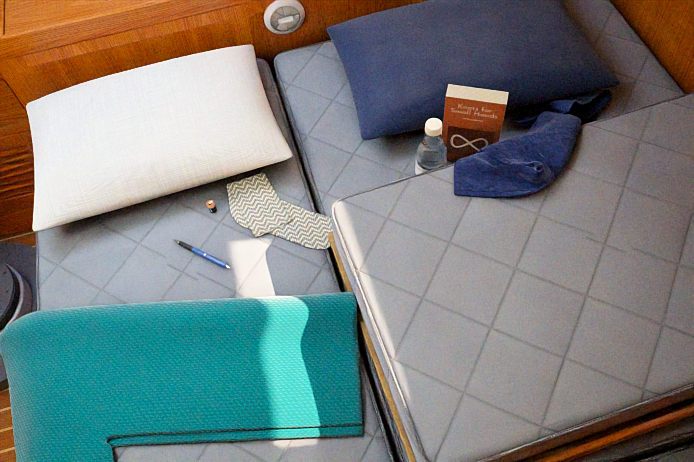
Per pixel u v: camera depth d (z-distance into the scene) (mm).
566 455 987
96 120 1306
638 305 1025
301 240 1276
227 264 1256
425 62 1341
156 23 1440
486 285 1059
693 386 958
